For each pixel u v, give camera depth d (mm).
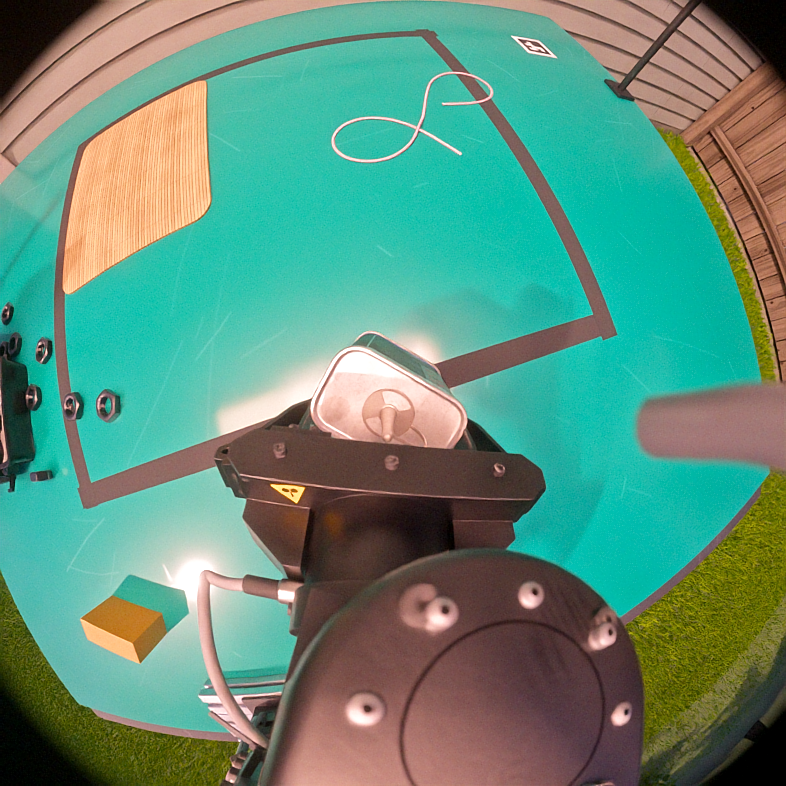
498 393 369
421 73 390
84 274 319
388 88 382
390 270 365
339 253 360
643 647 1120
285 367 348
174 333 336
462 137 386
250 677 317
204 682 309
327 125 368
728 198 1310
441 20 410
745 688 1324
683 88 866
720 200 1308
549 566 51
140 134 334
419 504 125
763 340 1319
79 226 319
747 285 1357
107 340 325
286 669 325
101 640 223
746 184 1079
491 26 423
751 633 1243
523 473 118
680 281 414
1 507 275
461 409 169
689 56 586
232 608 325
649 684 1105
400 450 119
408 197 372
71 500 305
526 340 376
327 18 385
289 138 362
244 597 328
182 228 342
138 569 313
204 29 447
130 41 327
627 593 376
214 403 338
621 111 436
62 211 317
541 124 404
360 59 382
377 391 169
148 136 336
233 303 345
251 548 333
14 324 299
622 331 392
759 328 1355
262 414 343
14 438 255
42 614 270
